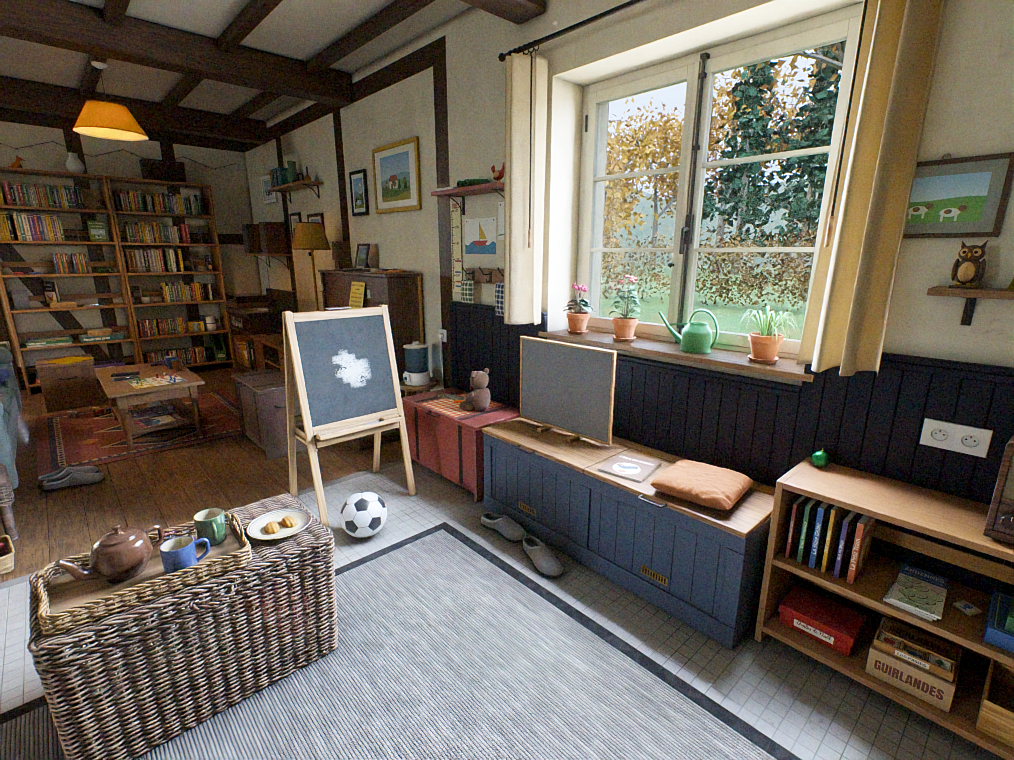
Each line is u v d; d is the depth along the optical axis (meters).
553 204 2.608
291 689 1.579
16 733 1.441
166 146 5.371
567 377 2.424
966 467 1.532
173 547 1.435
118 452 3.425
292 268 5.371
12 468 2.635
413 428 3.138
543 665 1.672
